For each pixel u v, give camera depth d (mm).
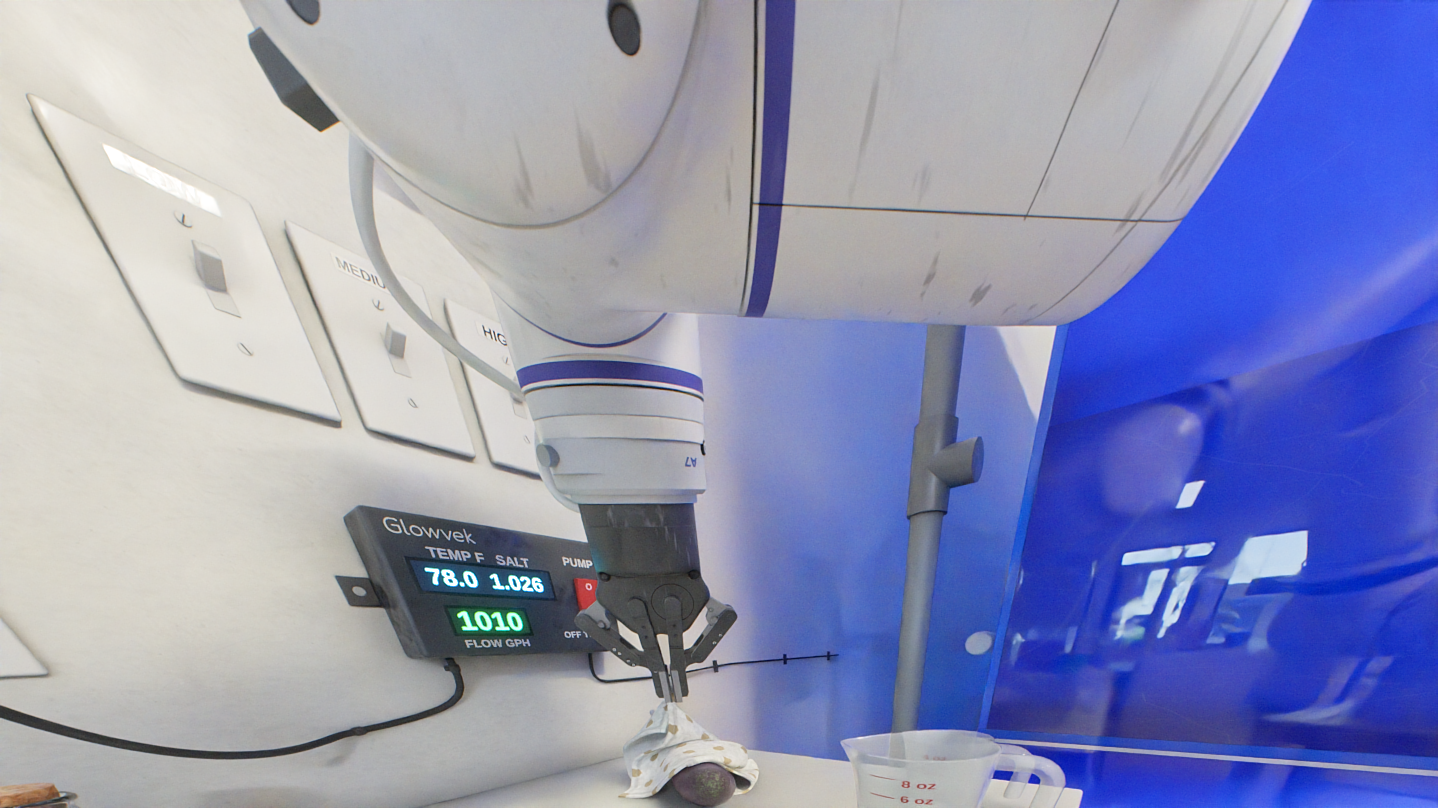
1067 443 333
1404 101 215
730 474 590
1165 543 327
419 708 376
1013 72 108
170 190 228
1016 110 113
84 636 246
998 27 103
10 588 227
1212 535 312
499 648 376
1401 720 300
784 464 664
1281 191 243
